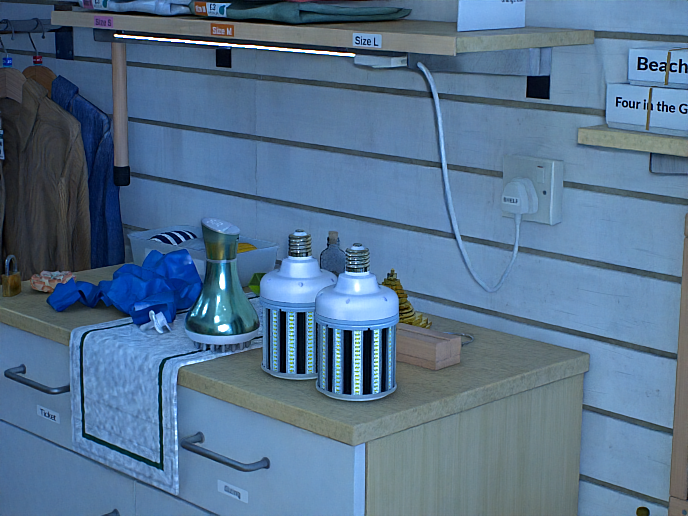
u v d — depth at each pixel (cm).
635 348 189.9
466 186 205.5
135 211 264.2
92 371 198.1
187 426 187.6
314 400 172.0
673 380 184.8
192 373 183.2
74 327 204.1
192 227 246.2
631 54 159.1
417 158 211.6
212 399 182.9
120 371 193.2
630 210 185.9
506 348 195.0
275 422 174.5
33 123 259.3
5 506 225.2
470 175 204.7
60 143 255.8
